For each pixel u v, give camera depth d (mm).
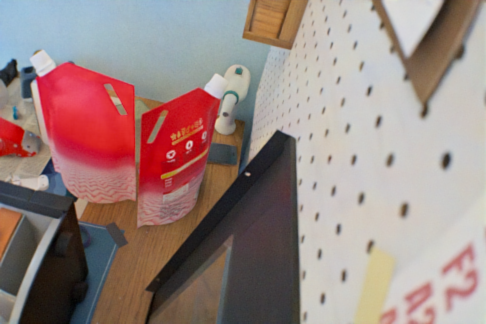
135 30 824
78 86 525
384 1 158
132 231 638
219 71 877
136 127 798
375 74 174
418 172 119
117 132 563
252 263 285
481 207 82
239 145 861
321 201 210
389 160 144
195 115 558
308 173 250
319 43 309
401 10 136
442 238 96
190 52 849
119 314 533
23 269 438
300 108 325
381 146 151
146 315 537
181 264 492
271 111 511
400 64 149
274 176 319
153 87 931
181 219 677
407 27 126
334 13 280
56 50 880
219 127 870
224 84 560
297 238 236
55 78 524
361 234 151
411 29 122
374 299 124
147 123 480
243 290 280
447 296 86
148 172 552
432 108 119
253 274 275
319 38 313
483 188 85
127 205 675
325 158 221
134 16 800
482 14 92
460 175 97
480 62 94
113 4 784
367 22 201
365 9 208
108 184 633
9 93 824
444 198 102
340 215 178
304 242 225
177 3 770
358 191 163
